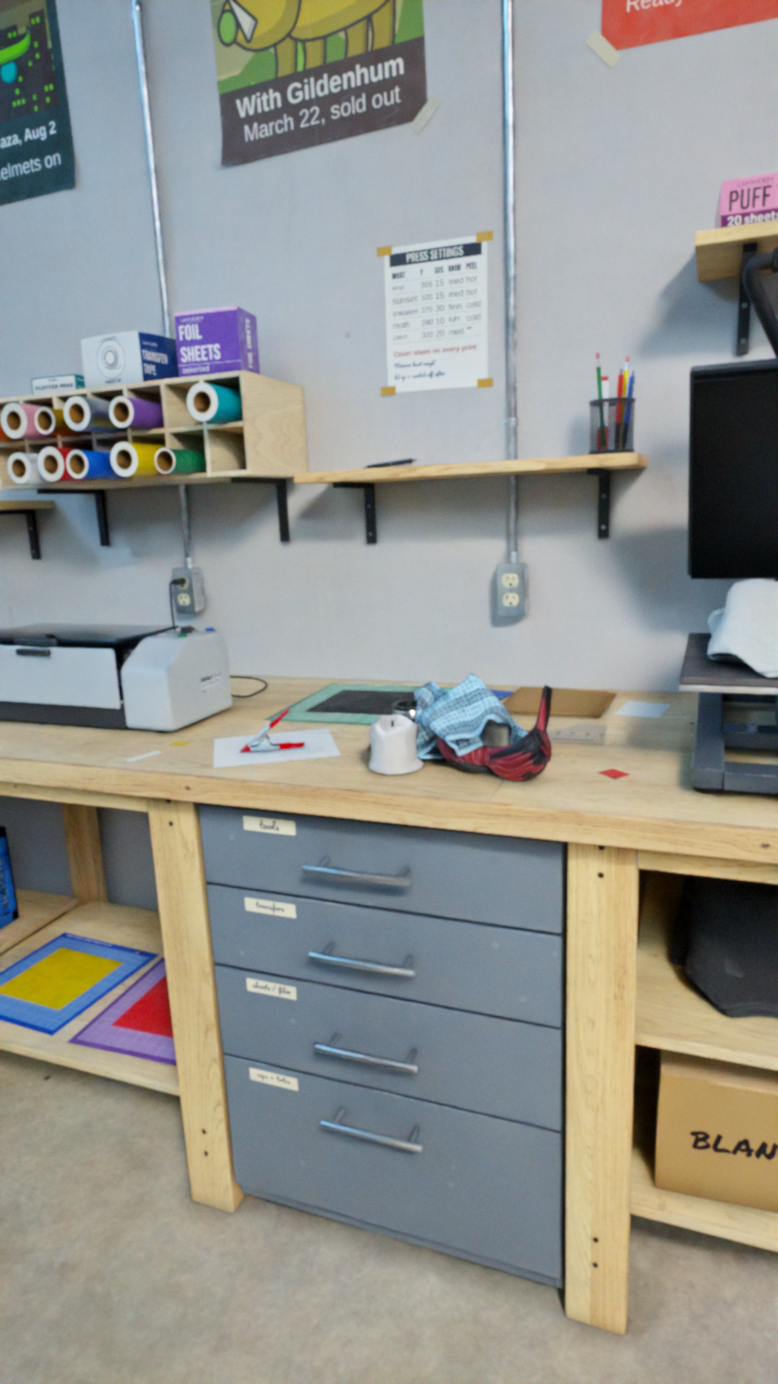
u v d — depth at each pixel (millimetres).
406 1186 1308
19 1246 1413
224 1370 1194
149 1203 1491
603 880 1076
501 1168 1235
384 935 1220
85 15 1786
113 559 2072
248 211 1749
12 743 1461
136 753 1366
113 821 2262
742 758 1210
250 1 1653
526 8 1481
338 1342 1227
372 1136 1257
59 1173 1568
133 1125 1684
